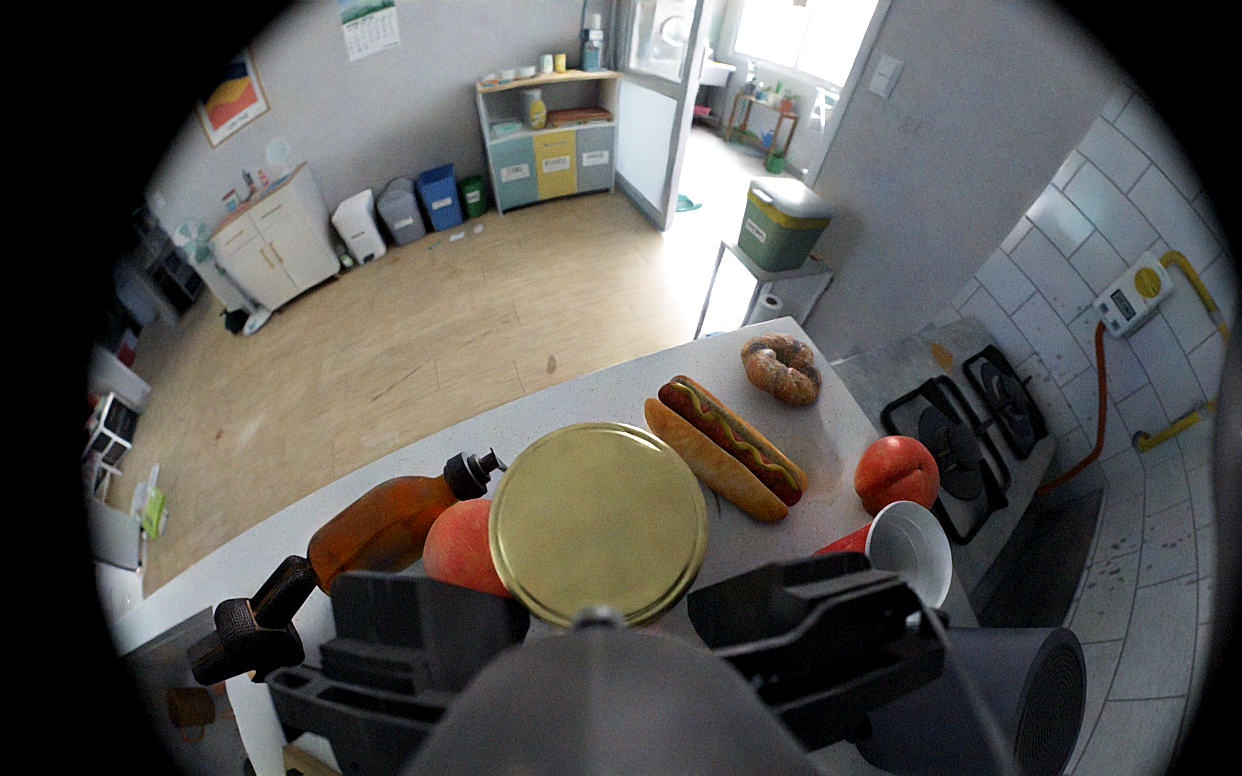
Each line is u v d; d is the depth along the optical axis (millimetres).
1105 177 187
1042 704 101
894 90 460
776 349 346
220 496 804
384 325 1327
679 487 134
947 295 665
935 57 318
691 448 269
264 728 120
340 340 1258
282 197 767
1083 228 286
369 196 1257
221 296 962
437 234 1656
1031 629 143
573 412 312
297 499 931
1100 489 412
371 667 50
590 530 123
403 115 1041
